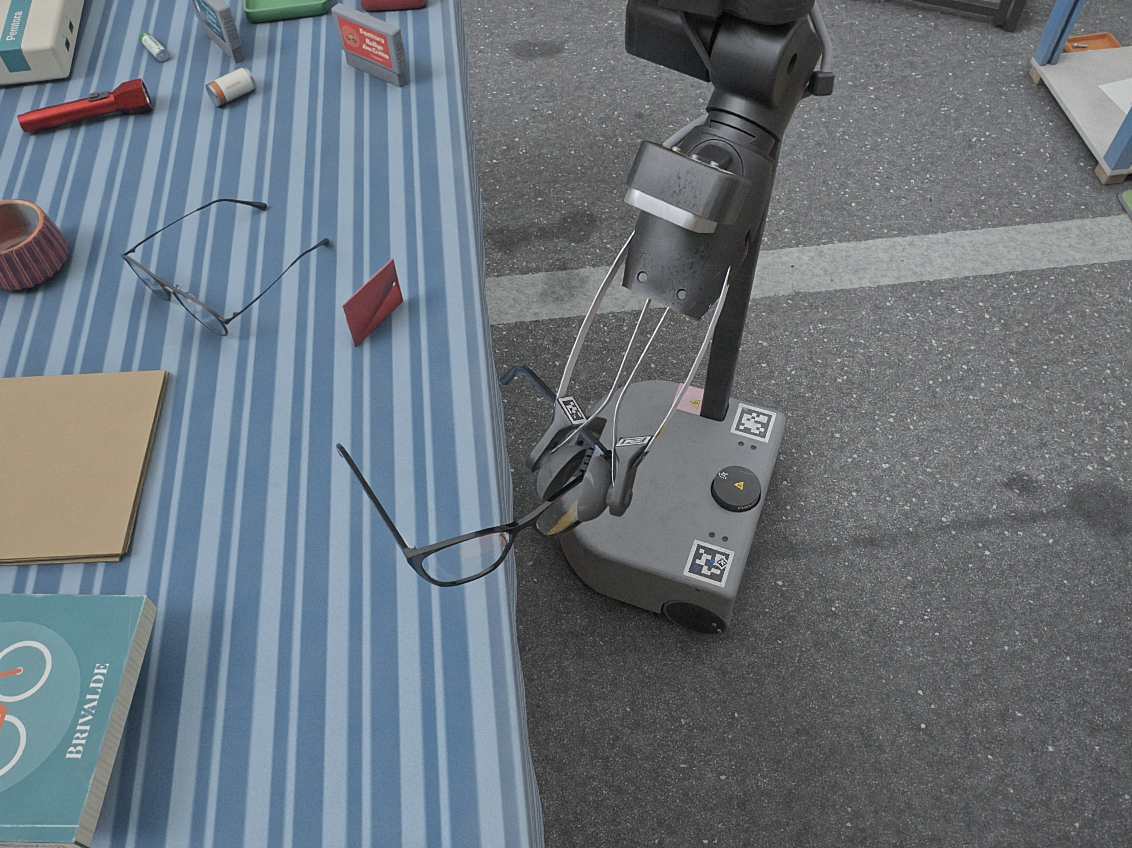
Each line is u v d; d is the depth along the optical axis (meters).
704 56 0.505
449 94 1.085
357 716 0.685
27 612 0.663
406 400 0.842
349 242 0.954
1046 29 2.171
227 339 0.887
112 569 0.755
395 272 0.875
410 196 0.991
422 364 0.865
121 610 0.662
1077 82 2.178
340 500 0.786
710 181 0.456
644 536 1.414
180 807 0.652
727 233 0.527
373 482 0.795
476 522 0.772
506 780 0.657
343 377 0.858
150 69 1.123
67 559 0.757
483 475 0.797
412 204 0.984
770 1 0.464
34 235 0.893
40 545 0.755
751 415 1.534
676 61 0.522
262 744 0.675
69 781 0.598
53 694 0.630
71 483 0.787
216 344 0.883
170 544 0.766
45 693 0.630
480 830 0.639
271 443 0.819
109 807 0.653
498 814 0.645
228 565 0.754
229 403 0.844
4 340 0.891
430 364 0.865
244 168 1.021
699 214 0.461
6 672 0.639
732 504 1.424
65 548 0.753
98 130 1.062
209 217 0.979
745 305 1.307
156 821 0.647
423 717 0.683
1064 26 2.143
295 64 1.123
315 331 0.890
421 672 0.702
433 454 0.810
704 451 1.496
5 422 0.823
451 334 0.884
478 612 0.727
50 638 0.652
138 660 0.657
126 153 1.039
